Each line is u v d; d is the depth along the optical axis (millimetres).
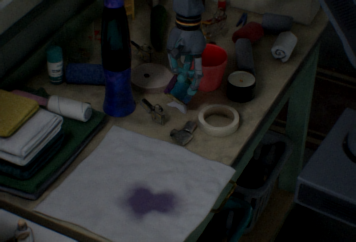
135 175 1855
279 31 2307
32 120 1785
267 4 2388
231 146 1943
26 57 2127
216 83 2093
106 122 2010
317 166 1778
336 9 1613
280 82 2148
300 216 2986
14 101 1795
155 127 1997
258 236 2754
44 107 2014
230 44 2288
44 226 1798
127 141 1951
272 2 2378
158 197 1799
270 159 3234
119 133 1972
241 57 2151
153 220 1744
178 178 1848
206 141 1956
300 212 3002
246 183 2689
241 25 2368
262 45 2286
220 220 2579
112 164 1886
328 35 3951
